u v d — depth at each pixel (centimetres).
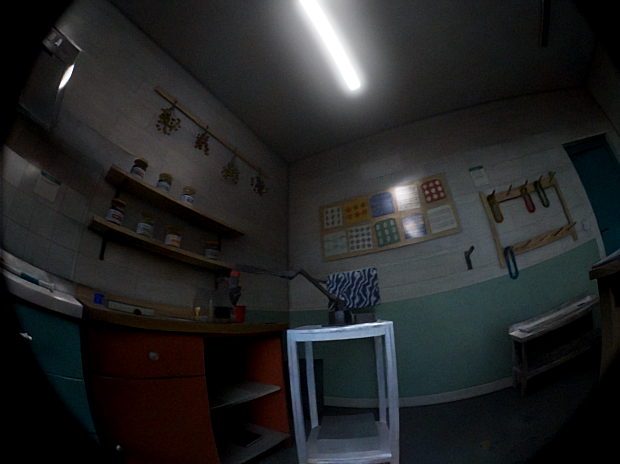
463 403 112.5
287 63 172.3
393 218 211.3
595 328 74.4
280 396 108.5
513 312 131.9
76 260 64.3
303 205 265.8
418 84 195.6
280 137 256.9
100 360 35.4
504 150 182.1
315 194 264.2
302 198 270.4
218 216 171.2
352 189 245.1
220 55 153.9
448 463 49.9
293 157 292.0
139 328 54.1
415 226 199.0
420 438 83.5
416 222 199.9
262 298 192.1
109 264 82.6
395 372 82.0
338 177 259.1
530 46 126.3
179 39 129.1
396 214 211.7
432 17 129.2
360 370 169.6
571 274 112.6
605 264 28.4
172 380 56.0
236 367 128.6
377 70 183.0
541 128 165.8
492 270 154.3
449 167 205.0
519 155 172.5
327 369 181.5
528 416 55.2
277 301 209.9
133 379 42.7
